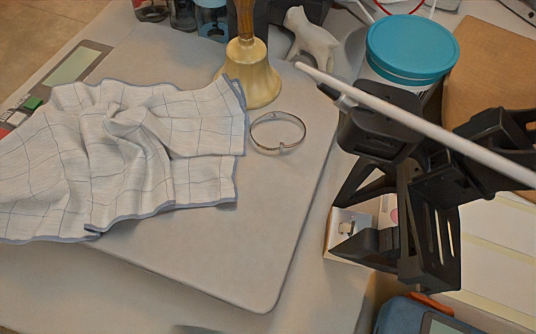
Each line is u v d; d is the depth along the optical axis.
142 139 0.363
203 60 0.460
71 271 0.356
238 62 0.386
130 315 0.336
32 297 0.342
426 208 0.272
